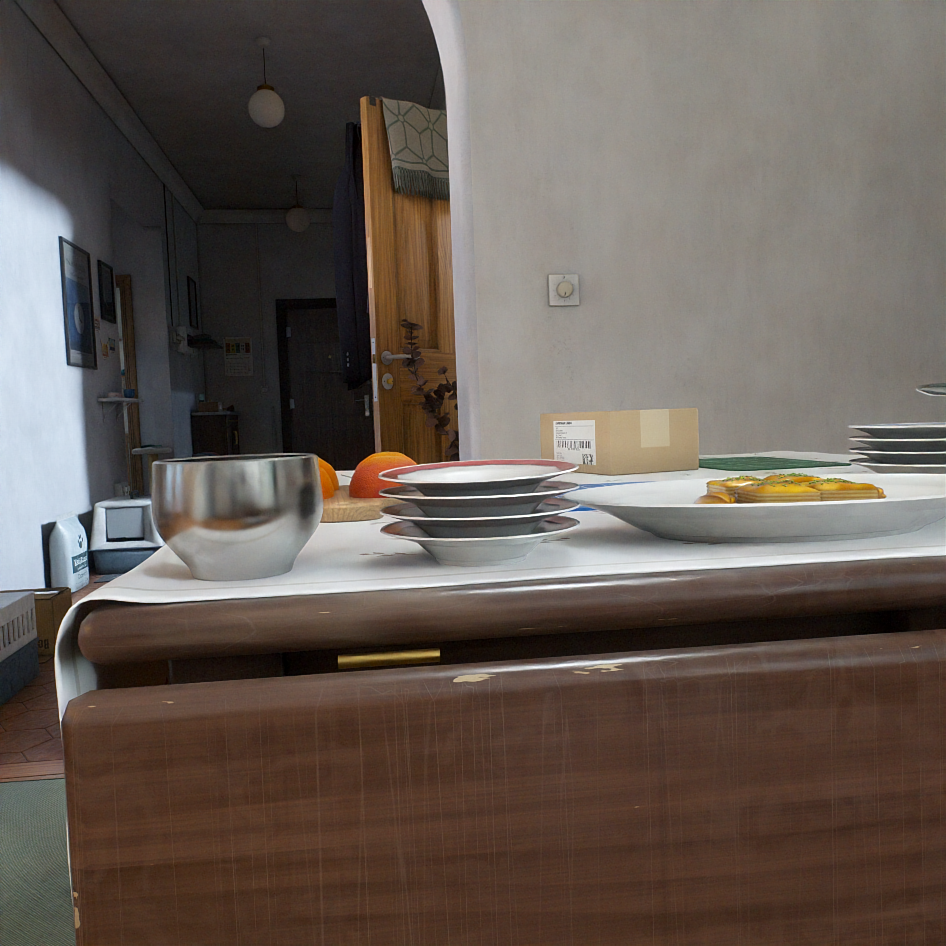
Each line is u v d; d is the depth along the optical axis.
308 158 7.722
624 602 0.456
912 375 2.495
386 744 0.411
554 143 2.321
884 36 2.419
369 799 0.411
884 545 0.530
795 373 2.450
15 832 0.804
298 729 0.405
